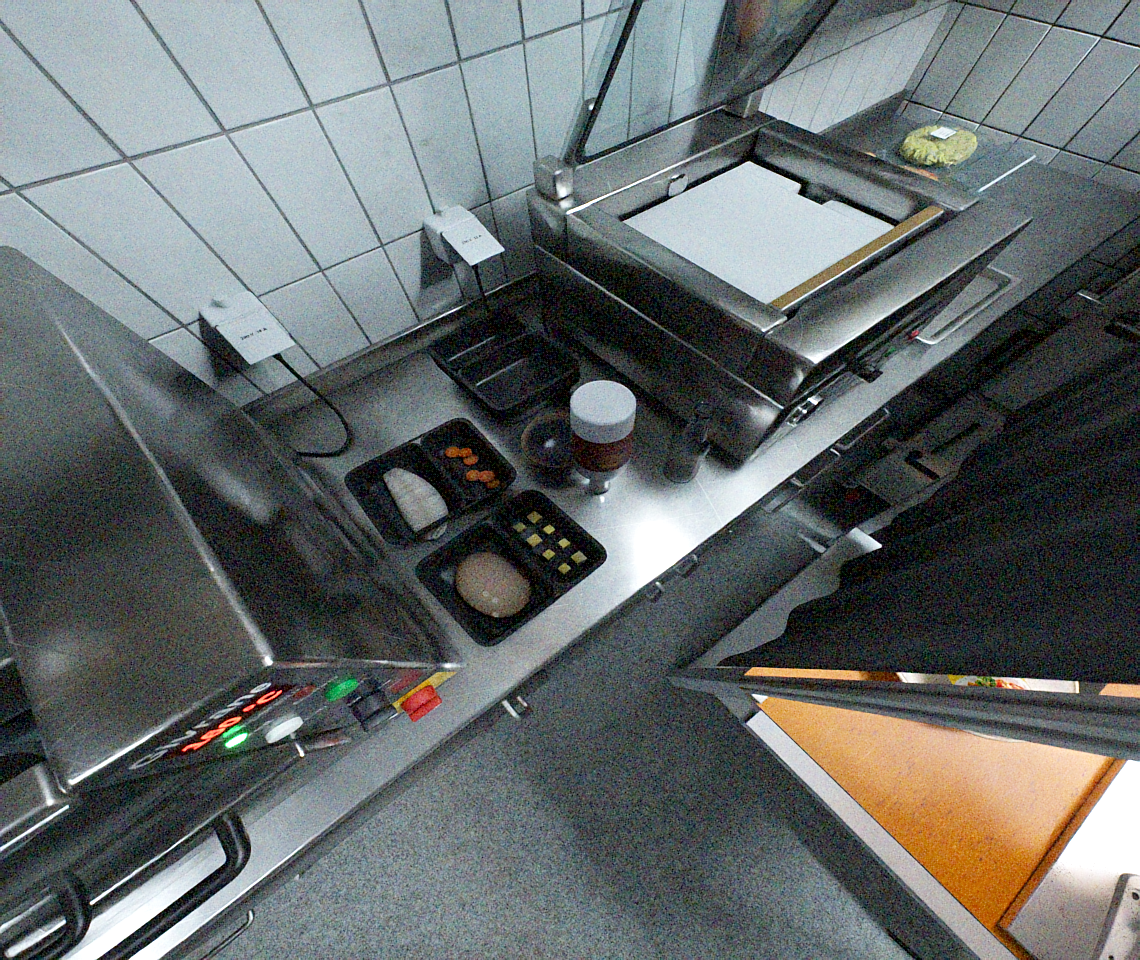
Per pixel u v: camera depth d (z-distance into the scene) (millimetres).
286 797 561
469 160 746
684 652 1482
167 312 656
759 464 818
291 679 280
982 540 457
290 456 730
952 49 1250
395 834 1266
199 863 541
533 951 1153
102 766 230
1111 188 1192
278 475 571
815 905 1187
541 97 741
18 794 224
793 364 559
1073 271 1358
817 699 450
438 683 594
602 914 1182
